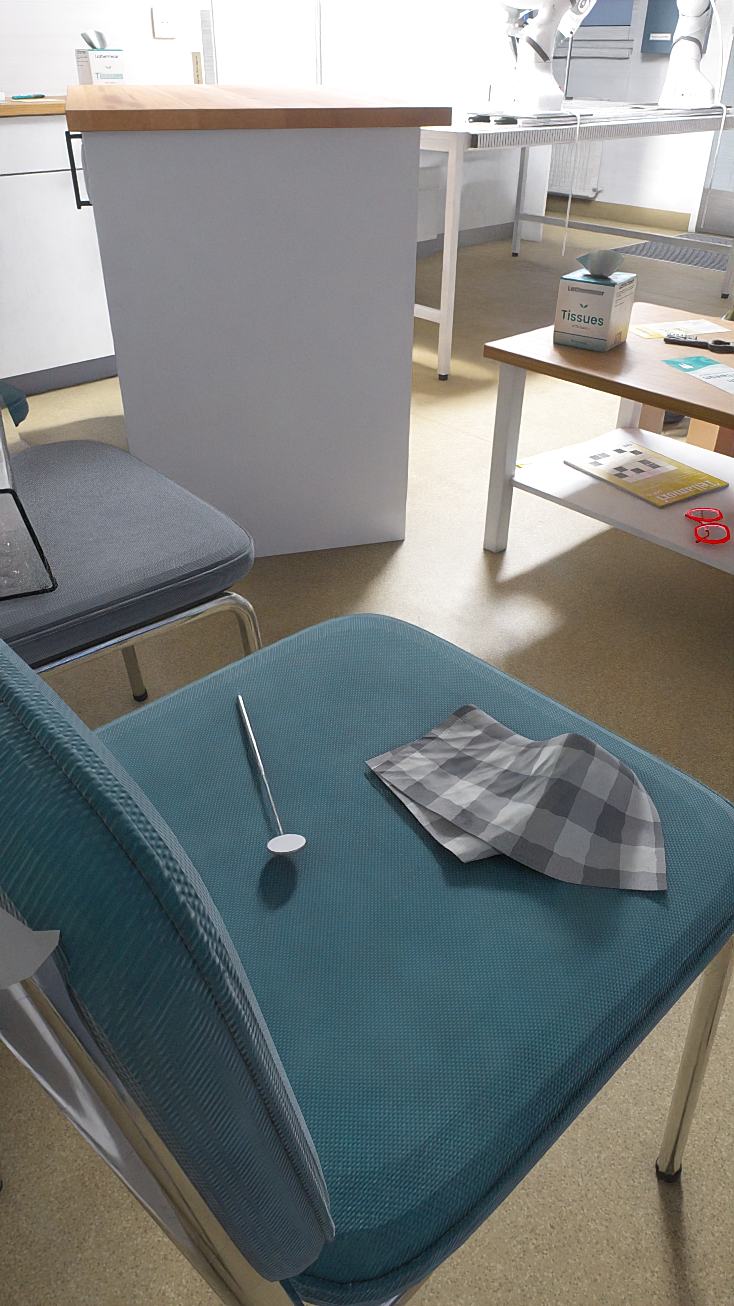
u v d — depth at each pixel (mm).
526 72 2780
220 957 187
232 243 1577
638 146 5502
